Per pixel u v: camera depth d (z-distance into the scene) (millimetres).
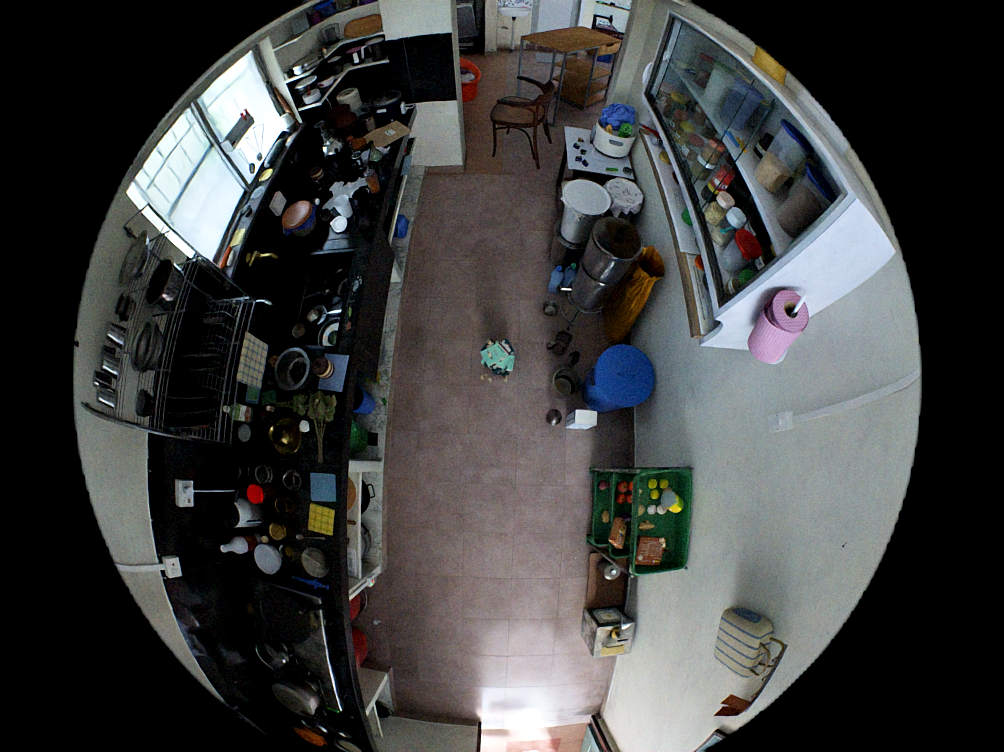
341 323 1539
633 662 1518
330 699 1016
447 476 2142
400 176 2161
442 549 2034
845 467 525
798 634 456
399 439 2189
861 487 439
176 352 945
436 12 1128
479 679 1800
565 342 2325
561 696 1755
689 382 1478
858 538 386
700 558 1191
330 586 1261
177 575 731
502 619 1926
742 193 800
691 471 1397
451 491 2121
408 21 1178
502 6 2546
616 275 1658
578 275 1894
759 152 637
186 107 508
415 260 2485
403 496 2107
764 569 775
